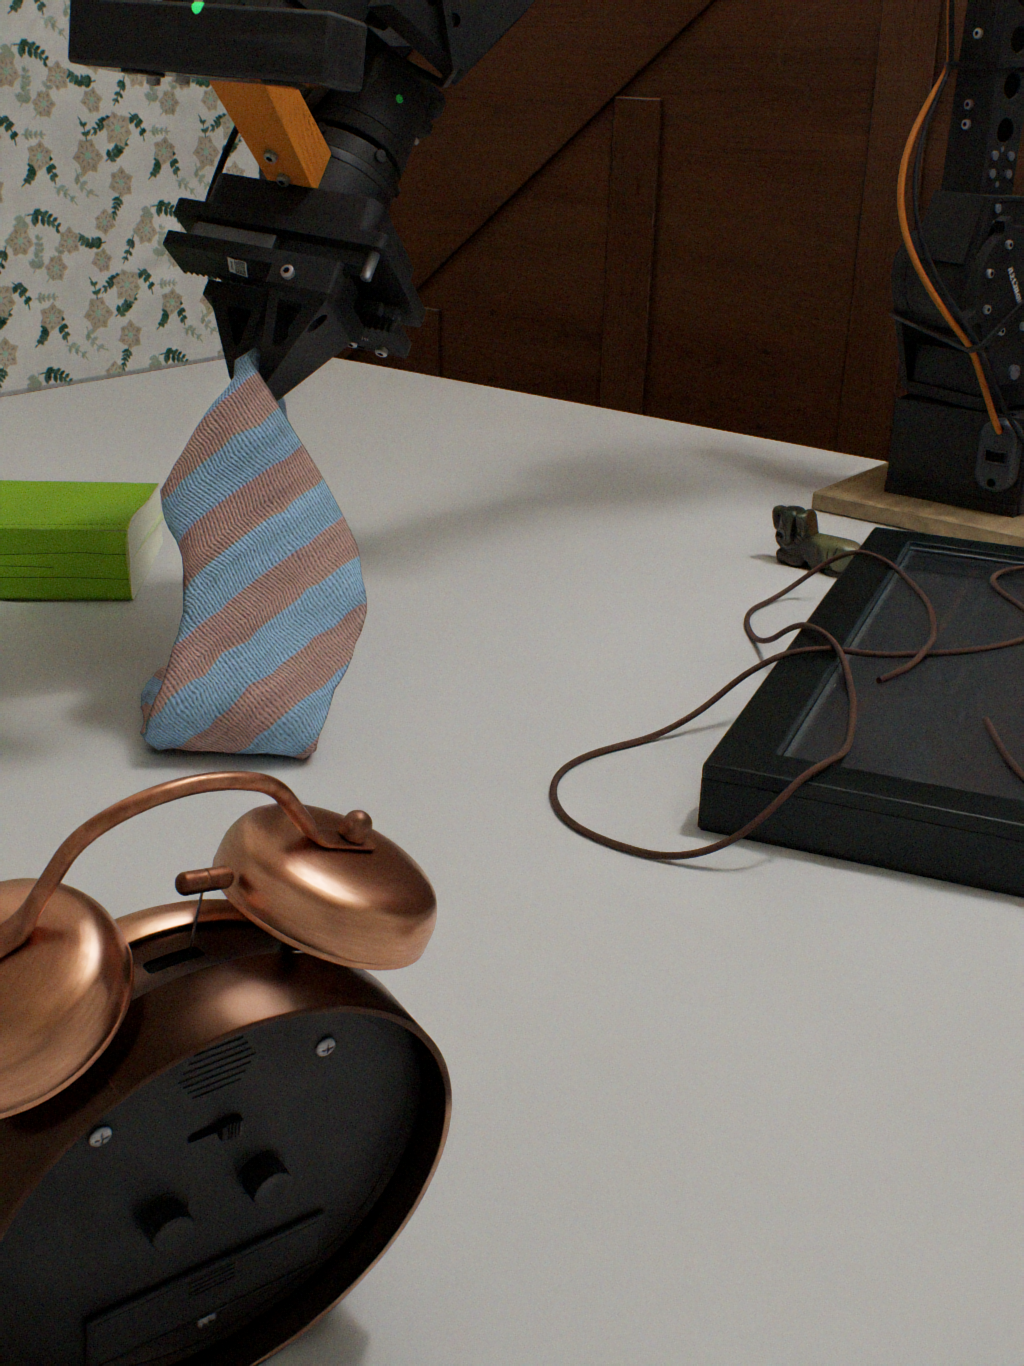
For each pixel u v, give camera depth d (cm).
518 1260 39.6
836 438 193.9
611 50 196.0
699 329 201.0
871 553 86.5
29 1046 27.6
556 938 54.3
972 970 53.1
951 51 95.5
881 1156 43.8
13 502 88.9
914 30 172.7
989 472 101.1
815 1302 38.6
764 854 60.5
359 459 116.9
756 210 191.3
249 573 66.9
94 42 61.7
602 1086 46.5
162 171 141.4
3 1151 29.0
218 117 144.9
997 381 99.8
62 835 60.2
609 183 202.5
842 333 189.3
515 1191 42.1
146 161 139.7
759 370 197.6
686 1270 39.5
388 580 90.4
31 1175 28.4
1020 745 67.9
